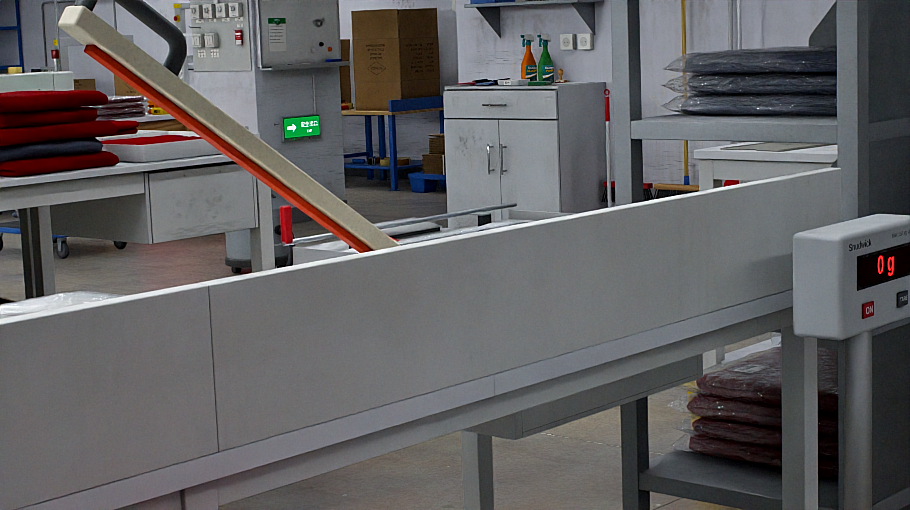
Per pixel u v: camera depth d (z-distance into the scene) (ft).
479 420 6.105
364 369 5.461
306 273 5.231
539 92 28.053
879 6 8.033
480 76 30.811
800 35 26.186
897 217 7.429
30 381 4.477
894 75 8.200
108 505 4.705
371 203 37.978
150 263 29.383
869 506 7.407
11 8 55.088
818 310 7.010
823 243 6.950
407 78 40.841
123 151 14.551
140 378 4.761
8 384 4.425
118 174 14.130
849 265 6.959
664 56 27.984
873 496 8.342
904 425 8.553
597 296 6.416
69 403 4.579
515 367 6.064
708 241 6.989
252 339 5.077
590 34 28.852
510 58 30.265
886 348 8.336
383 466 15.207
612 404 7.667
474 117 29.116
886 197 8.223
